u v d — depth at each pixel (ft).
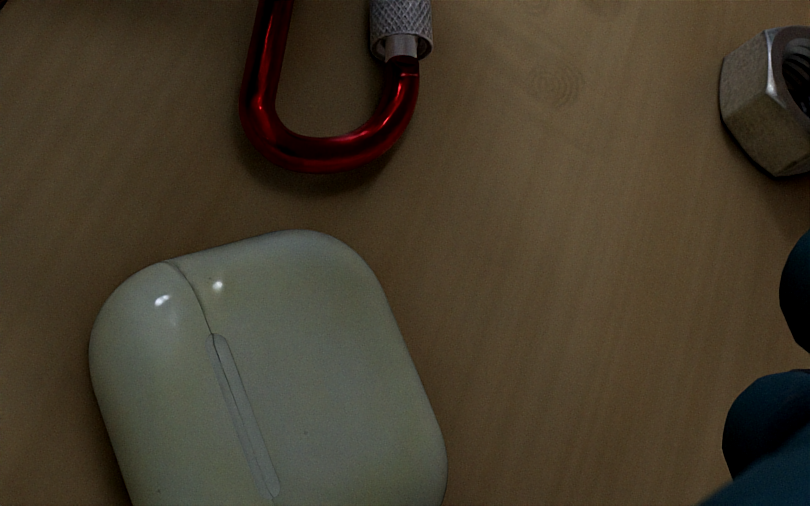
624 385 0.682
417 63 0.708
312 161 0.644
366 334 0.556
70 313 0.579
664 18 0.852
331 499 0.508
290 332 0.542
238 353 0.527
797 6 0.924
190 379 0.513
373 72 0.724
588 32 0.814
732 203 0.788
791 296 0.317
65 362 0.566
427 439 0.543
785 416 0.343
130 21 0.676
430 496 0.532
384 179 0.689
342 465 0.518
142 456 0.506
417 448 0.536
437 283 0.668
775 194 0.809
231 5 0.708
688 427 0.684
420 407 0.551
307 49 0.714
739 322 0.739
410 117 0.686
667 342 0.709
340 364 0.543
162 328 0.522
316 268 0.564
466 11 0.779
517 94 0.760
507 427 0.639
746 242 0.776
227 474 0.498
